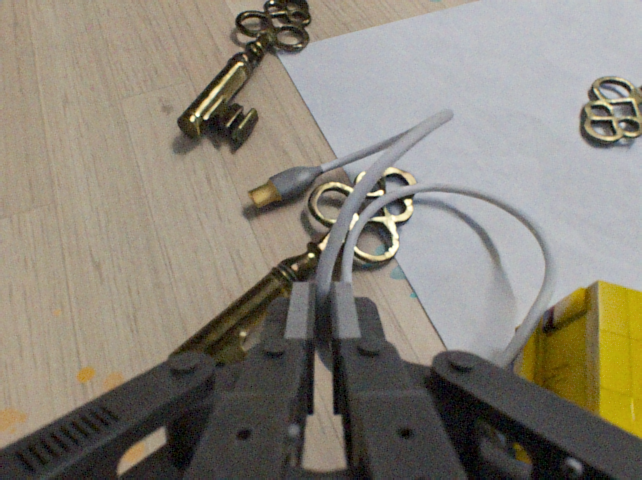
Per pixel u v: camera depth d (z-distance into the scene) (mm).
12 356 168
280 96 244
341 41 268
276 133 230
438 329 177
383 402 68
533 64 262
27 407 159
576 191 214
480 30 278
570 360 125
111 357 169
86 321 176
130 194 208
